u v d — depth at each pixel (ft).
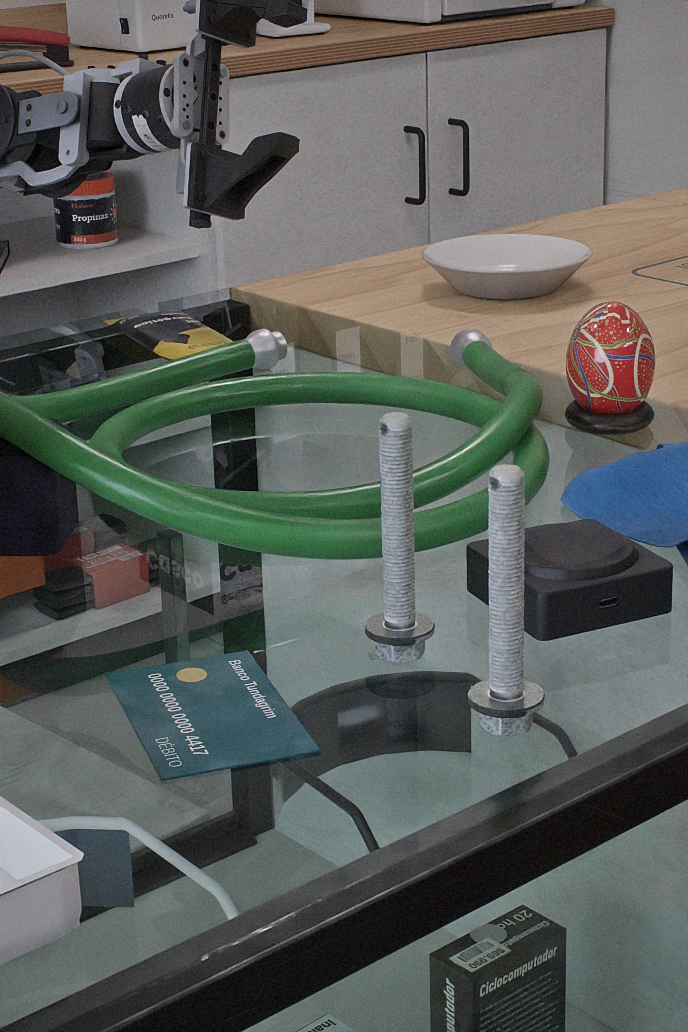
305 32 9.271
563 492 2.745
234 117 8.790
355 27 9.615
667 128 10.199
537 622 2.287
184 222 9.063
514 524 1.987
